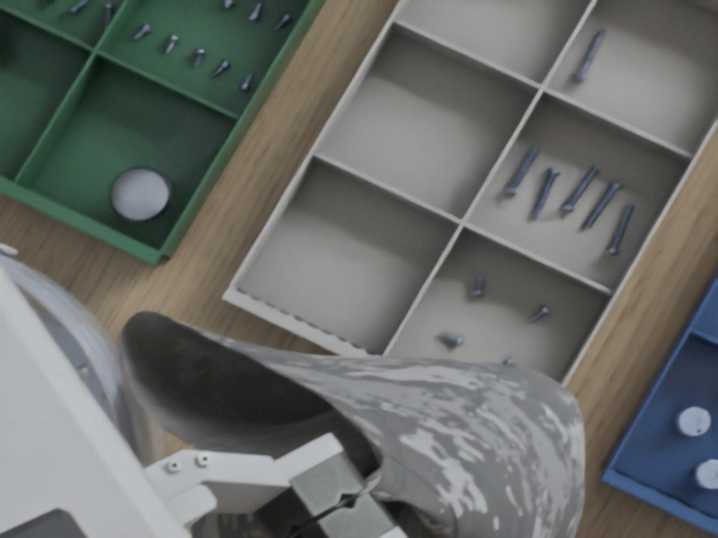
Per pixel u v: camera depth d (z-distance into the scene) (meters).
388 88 0.817
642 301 0.803
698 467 0.781
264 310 0.782
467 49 0.817
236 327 0.810
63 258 0.817
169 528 0.306
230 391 0.674
